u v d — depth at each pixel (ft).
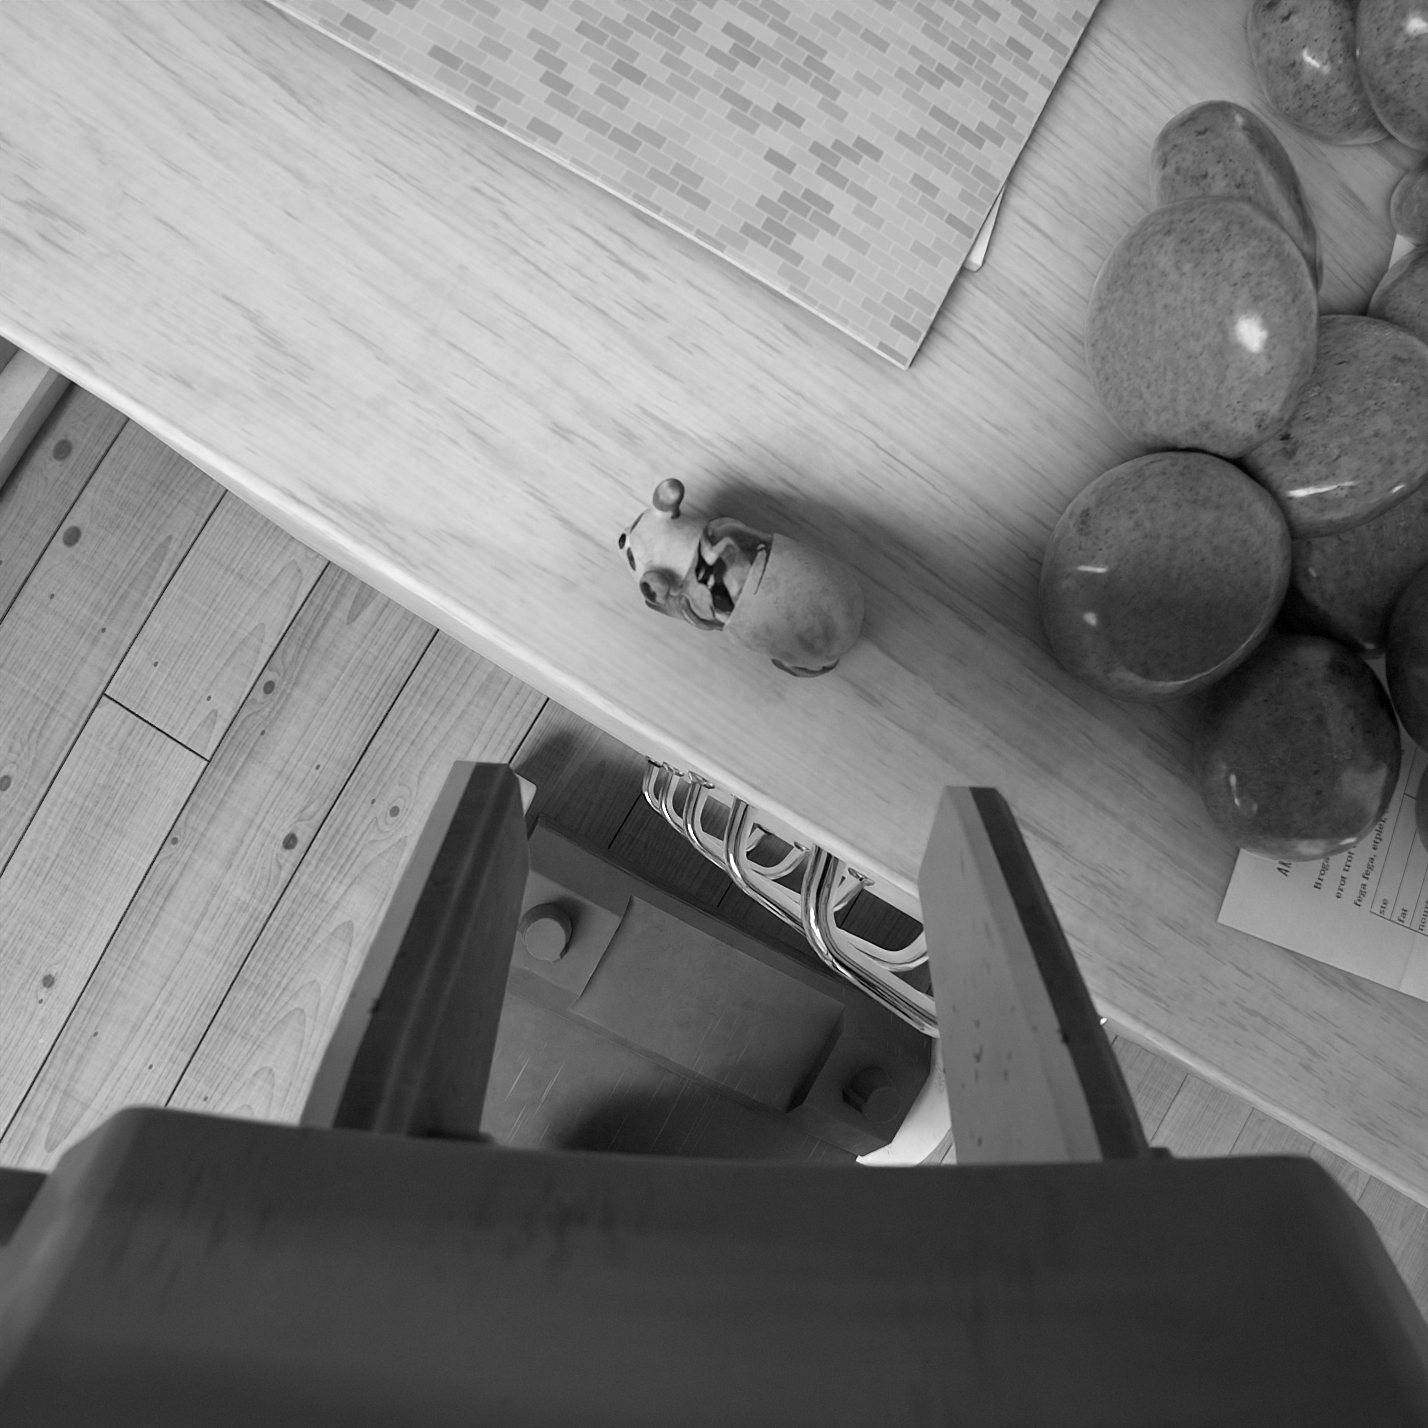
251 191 0.560
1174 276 0.538
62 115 0.536
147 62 0.546
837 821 0.633
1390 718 0.627
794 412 0.629
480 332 0.589
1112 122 0.682
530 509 0.595
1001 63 0.639
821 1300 0.165
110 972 2.884
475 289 0.588
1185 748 0.687
